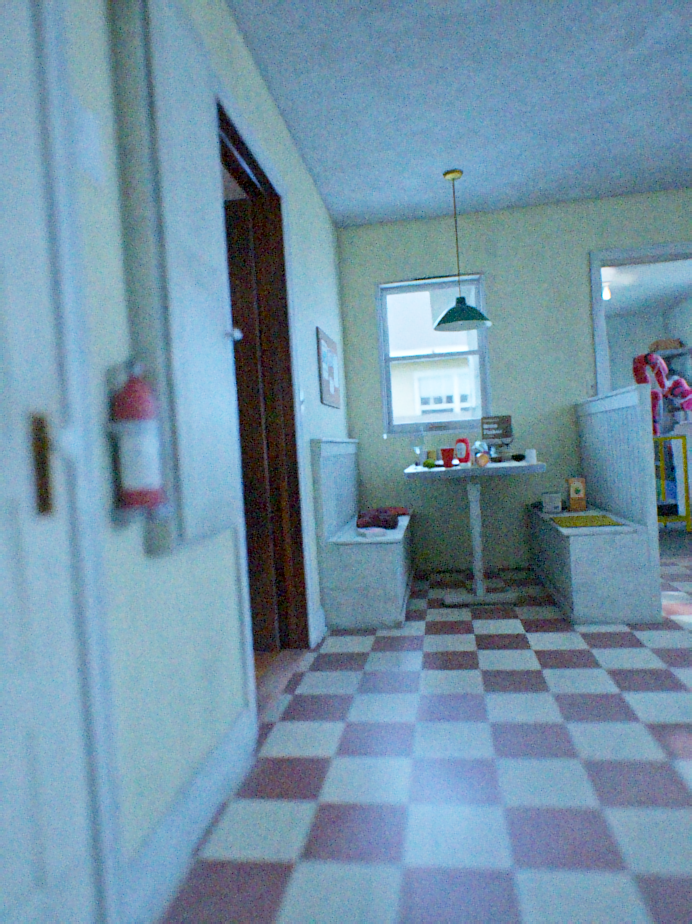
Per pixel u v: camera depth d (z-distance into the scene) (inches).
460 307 140.12
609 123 124.64
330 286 157.45
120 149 52.34
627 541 113.75
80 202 46.44
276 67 99.77
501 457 149.38
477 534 133.54
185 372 55.36
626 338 309.93
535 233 166.30
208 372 60.86
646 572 113.42
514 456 138.40
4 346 37.77
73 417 42.97
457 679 92.69
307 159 131.92
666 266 223.74
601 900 47.13
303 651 109.56
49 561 40.46
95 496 44.70
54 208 42.49
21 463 38.34
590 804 59.40
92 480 44.60
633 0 89.42
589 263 164.53
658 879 48.95
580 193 160.00
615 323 310.48
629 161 142.81
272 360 110.13
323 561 122.03
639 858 51.48
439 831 56.72
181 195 56.81
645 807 58.38
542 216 165.92
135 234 52.36
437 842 55.18
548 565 141.87
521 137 128.16
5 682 35.90
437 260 170.19
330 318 154.56
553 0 88.39
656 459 303.36
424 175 143.41
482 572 133.87
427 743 73.50
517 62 102.46
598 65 104.72
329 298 154.85
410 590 148.60
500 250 167.72
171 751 55.75
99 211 49.04
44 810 38.55
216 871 53.17
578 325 165.36
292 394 110.26
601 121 123.64
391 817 59.32
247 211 108.67
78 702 42.65
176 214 55.43
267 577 110.00
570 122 123.26
